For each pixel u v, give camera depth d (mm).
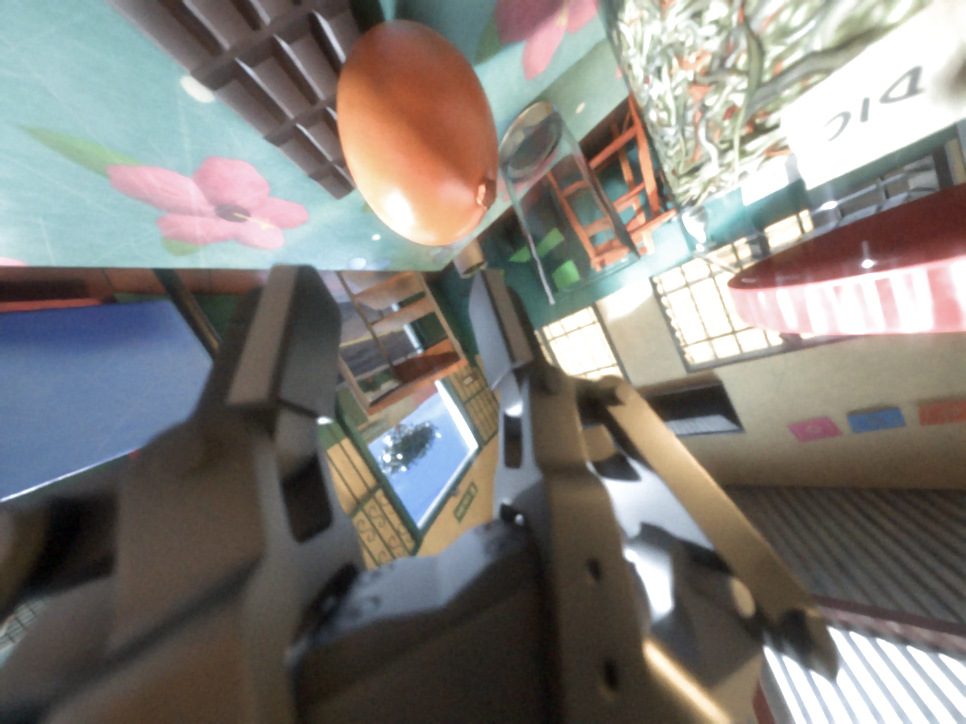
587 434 64
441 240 117
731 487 1790
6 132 71
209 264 151
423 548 1561
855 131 51
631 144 1400
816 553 1282
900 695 858
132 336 268
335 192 141
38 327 226
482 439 2348
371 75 69
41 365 225
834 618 1045
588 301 1842
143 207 106
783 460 1588
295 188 131
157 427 275
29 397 219
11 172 79
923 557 1112
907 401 1232
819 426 1424
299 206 143
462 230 114
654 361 1763
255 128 95
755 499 1645
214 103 86
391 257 256
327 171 128
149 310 280
